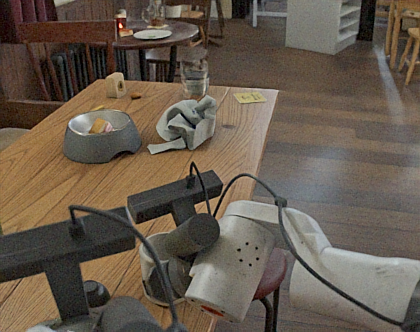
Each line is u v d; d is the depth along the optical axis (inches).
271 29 231.33
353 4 201.12
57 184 41.51
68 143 45.56
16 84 82.56
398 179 97.04
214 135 50.29
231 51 191.91
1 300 28.31
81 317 12.93
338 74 163.60
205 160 45.22
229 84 153.58
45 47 70.06
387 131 119.36
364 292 14.50
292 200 90.78
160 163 44.84
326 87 150.69
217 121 53.67
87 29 67.28
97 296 26.45
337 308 15.12
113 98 61.21
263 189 94.65
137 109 57.46
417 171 99.97
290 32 195.42
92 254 13.81
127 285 29.86
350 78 159.58
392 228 81.48
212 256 17.97
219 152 46.69
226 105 58.15
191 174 22.45
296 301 16.15
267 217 17.95
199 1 122.99
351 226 82.54
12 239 13.20
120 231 13.82
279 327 62.04
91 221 13.89
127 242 13.96
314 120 126.06
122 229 13.86
